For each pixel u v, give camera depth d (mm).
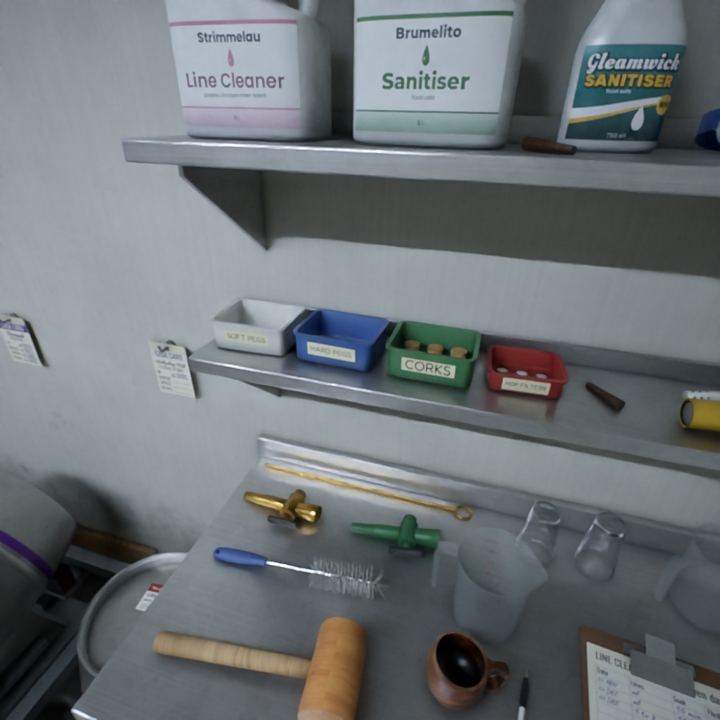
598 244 670
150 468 1290
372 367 740
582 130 488
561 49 575
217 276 901
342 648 637
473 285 756
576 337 747
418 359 682
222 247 866
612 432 599
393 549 844
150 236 903
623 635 734
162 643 682
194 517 1344
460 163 457
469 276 751
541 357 727
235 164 528
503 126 486
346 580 811
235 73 528
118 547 1531
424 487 985
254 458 1134
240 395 1042
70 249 982
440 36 452
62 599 1374
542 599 786
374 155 478
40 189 928
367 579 773
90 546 1589
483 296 760
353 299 836
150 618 744
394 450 983
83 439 1320
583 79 469
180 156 544
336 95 679
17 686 1167
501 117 478
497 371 722
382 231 758
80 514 1544
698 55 540
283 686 660
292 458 1066
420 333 773
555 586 809
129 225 905
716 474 789
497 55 447
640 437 591
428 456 963
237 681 665
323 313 813
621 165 418
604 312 714
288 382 718
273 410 1034
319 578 814
